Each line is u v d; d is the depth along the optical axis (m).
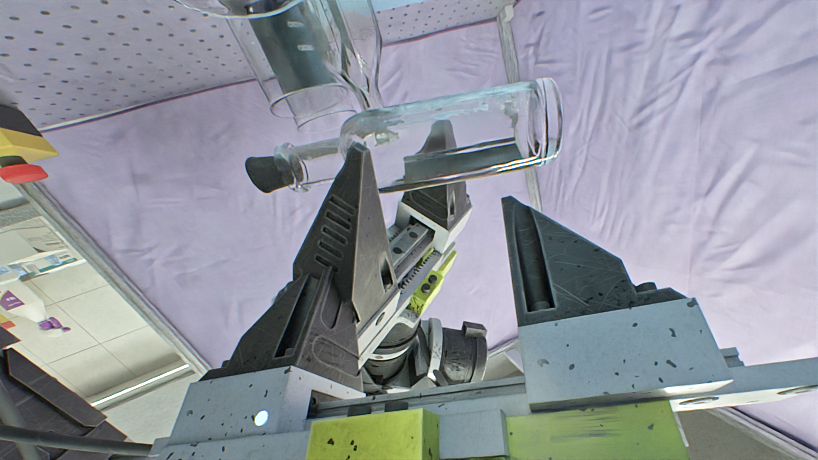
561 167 0.655
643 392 0.064
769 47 0.306
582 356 0.069
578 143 0.583
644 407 0.068
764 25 0.302
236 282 0.616
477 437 0.066
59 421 0.243
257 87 0.523
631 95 0.449
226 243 0.585
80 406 0.257
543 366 0.070
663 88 0.408
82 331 1.216
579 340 0.070
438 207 0.184
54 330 1.091
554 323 0.074
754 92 0.330
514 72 0.643
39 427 0.231
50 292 1.141
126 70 0.391
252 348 0.103
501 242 0.798
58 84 0.374
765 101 0.326
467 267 0.791
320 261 0.118
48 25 0.294
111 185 0.502
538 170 0.735
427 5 0.484
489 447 0.065
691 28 0.357
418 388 0.265
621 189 0.540
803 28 0.281
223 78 0.486
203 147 0.522
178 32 0.359
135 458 0.285
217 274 0.600
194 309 0.606
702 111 0.383
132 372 1.329
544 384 0.068
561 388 0.067
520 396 0.078
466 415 0.069
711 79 0.360
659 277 0.547
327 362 0.107
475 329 0.286
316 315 0.105
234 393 0.092
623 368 0.065
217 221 0.567
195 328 0.617
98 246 0.515
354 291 0.120
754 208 0.375
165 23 0.340
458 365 0.276
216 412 0.091
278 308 0.111
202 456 0.084
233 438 0.085
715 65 0.351
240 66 0.470
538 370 0.070
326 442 0.064
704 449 1.308
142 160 0.504
